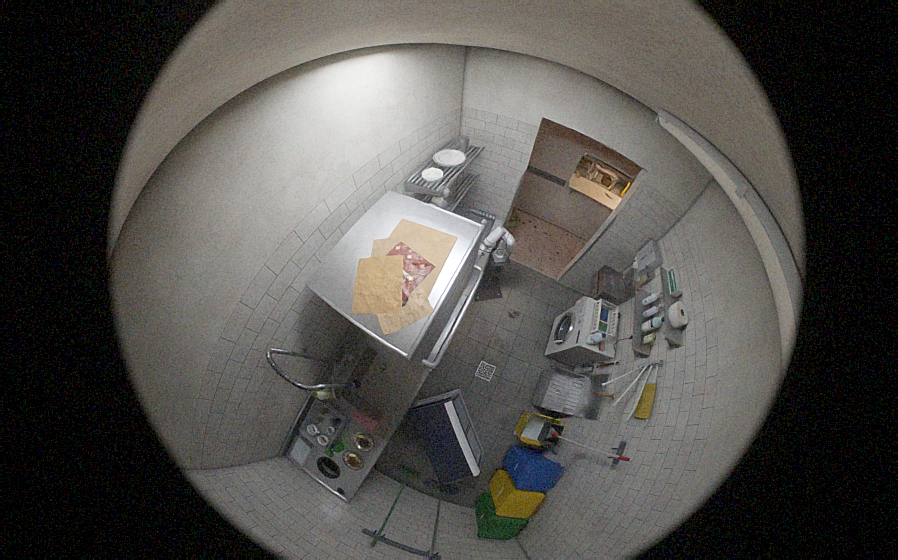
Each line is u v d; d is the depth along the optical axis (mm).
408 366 1406
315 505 378
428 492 1231
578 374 1809
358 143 814
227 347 413
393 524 545
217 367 341
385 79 711
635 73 128
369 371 1592
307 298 889
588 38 91
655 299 1175
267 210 524
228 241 392
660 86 103
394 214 980
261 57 70
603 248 1968
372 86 677
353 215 1024
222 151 259
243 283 491
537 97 1193
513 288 2785
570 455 1132
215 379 314
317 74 416
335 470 906
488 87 1294
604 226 1810
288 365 819
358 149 834
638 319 1230
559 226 3488
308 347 979
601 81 826
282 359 767
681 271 1003
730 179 98
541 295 2741
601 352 1530
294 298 796
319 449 822
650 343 1103
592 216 2951
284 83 329
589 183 2791
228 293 423
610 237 1812
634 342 1124
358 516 491
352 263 815
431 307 734
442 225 954
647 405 740
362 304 718
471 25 180
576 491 676
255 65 83
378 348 1461
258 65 91
